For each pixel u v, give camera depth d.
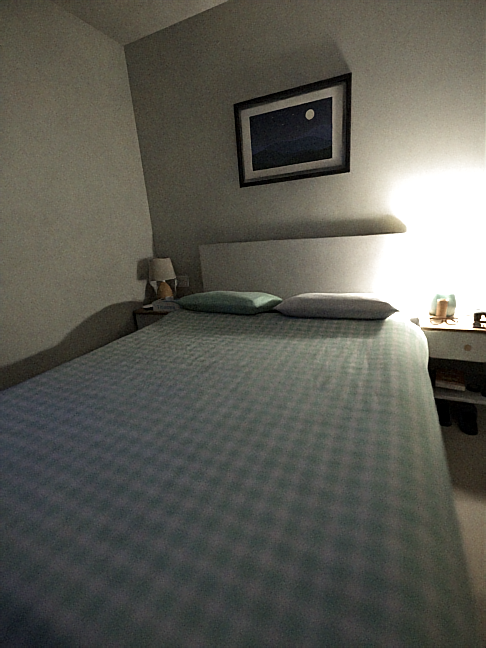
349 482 0.628
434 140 1.611
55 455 0.785
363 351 1.245
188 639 0.406
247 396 0.987
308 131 1.832
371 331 1.432
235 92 1.949
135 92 2.232
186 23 1.952
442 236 1.716
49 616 0.440
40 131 1.700
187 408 0.947
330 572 0.471
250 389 1.028
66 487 0.679
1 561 0.523
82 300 1.985
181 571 0.492
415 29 1.518
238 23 1.831
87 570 0.502
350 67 1.669
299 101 1.806
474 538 1.065
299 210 1.994
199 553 0.518
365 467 0.659
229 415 0.894
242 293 1.908
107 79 2.066
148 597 0.458
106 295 2.150
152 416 0.920
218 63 1.941
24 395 1.104
